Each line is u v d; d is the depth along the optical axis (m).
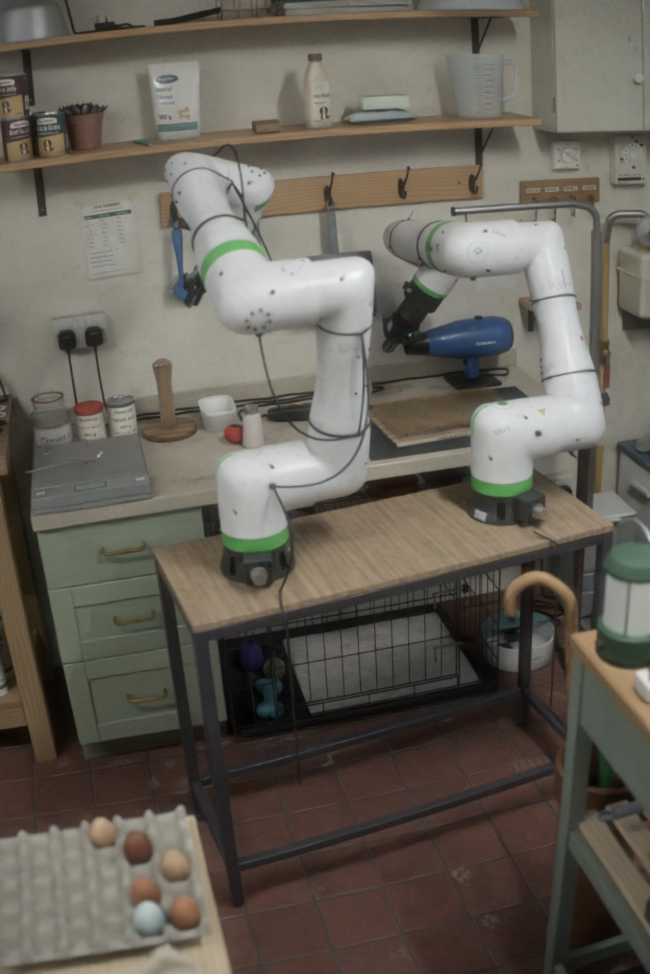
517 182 3.050
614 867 1.718
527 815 2.566
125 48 2.639
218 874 2.437
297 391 3.123
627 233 3.199
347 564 2.205
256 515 2.100
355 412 2.063
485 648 3.180
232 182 2.132
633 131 3.071
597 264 2.684
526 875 2.375
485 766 2.753
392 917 2.286
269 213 2.893
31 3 2.364
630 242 3.214
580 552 2.917
